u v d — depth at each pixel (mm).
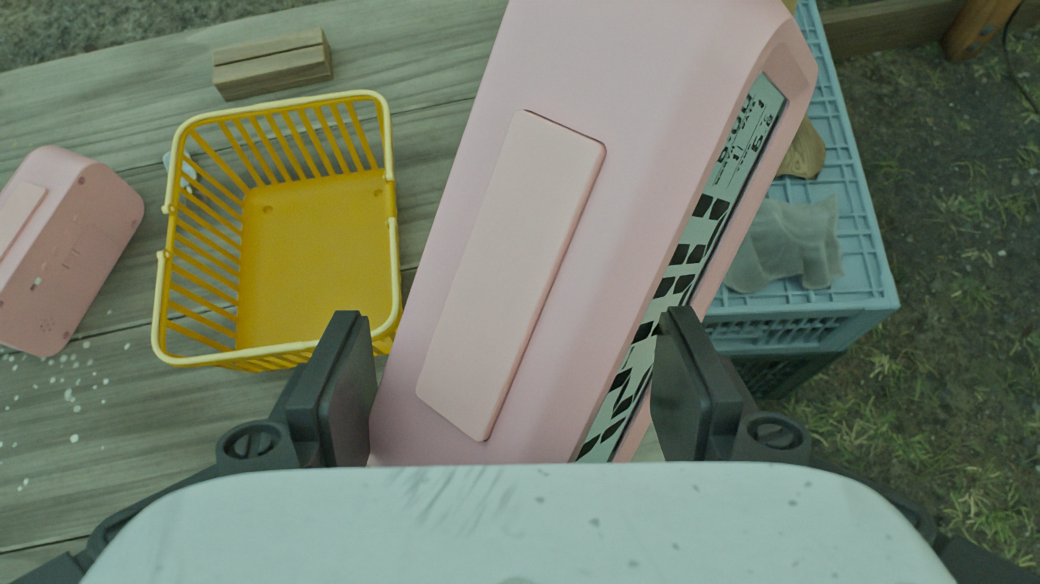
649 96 104
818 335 853
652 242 110
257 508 74
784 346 851
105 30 1598
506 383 122
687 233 133
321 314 433
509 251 119
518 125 115
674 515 73
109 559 69
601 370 118
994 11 1279
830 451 1112
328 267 446
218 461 103
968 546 96
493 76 120
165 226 471
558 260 114
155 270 457
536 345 120
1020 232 1252
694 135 104
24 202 394
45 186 401
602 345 116
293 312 434
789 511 74
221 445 106
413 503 75
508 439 125
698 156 105
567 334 116
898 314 1201
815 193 790
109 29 1599
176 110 513
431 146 485
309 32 505
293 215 464
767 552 69
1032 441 1098
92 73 534
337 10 545
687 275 152
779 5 105
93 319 445
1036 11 1411
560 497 76
